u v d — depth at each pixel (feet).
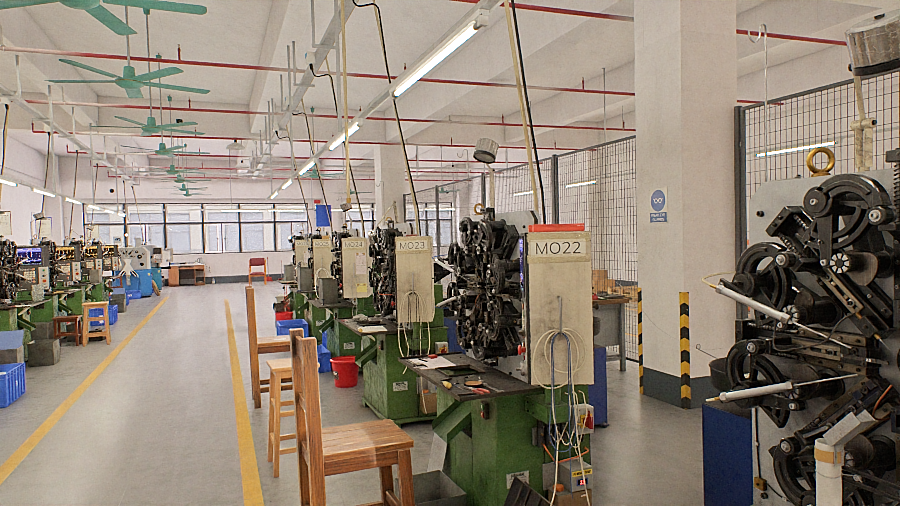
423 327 16.352
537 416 9.379
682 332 17.190
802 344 4.758
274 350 18.532
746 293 4.681
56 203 67.627
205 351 28.268
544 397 9.651
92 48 31.289
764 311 4.539
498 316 9.906
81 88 36.352
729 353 5.088
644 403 17.903
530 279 8.020
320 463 8.698
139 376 23.319
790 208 4.846
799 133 36.532
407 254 14.278
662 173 17.764
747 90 39.665
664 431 15.368
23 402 19.939
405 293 14.302
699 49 17.159
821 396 4.639
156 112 42.477
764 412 5.312
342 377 20.586
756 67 38.071
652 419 16.366
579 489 9.719
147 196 71.598
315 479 8.675
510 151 71.578
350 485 12.477
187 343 30.659
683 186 17.047
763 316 4.897
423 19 28.108
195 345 29.996
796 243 4.919
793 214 4.842
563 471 9.865
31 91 39.716
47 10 26.183
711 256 17.433
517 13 26.806
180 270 72.981
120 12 26.528
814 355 4.667
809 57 35.545
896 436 4.196
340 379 20.613
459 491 10.621
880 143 32.185
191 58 33.270
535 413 9.436
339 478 12.855
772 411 4.805
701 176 17.261
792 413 5.054
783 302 4.678
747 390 4.672
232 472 13.361
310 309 29.003
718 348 17.573
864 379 4.384
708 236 17.383
